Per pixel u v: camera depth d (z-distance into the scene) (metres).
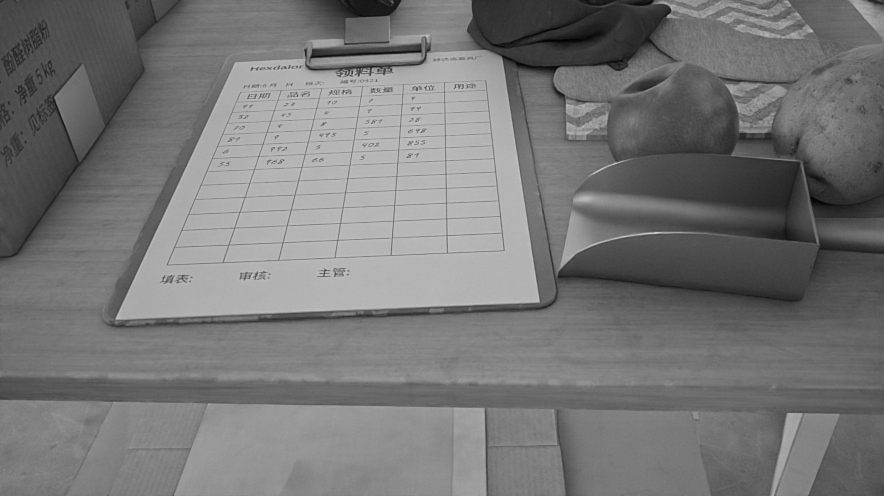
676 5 0.674
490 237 0.431
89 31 0.540
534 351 0.367
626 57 0.585
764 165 0.416
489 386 0.355
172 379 0.366
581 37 0.608
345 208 0.460
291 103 0.567
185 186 0.487
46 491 1.223
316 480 0.975
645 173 0.435
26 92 0.461
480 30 0.631
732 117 0.425
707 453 1.218
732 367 0.354
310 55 0.617
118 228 0.462
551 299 0.391
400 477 0.972
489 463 0.988
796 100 0.431
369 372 0.362
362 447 1.010
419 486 0.960
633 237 0.377
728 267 0.374
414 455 0.997
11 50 0.447
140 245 0.443
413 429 1.029
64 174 0.500
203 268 0.422
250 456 1.008
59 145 0.496
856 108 0.403
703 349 0.363
